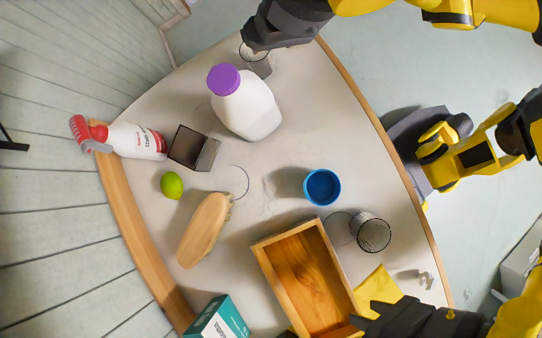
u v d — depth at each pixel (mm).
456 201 1234
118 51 764
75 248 305
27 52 259
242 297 489
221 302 450
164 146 496
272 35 266
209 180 509
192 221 443
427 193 1114
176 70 534
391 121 1318
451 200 1241
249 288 488
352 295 406
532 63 1097
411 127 1140
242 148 501
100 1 682
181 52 1528
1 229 146
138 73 892
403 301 269
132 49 909
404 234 448
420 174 1124
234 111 329
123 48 818
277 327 475
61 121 374
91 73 543
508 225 1142
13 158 211
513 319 94
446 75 1268
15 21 187
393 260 449
